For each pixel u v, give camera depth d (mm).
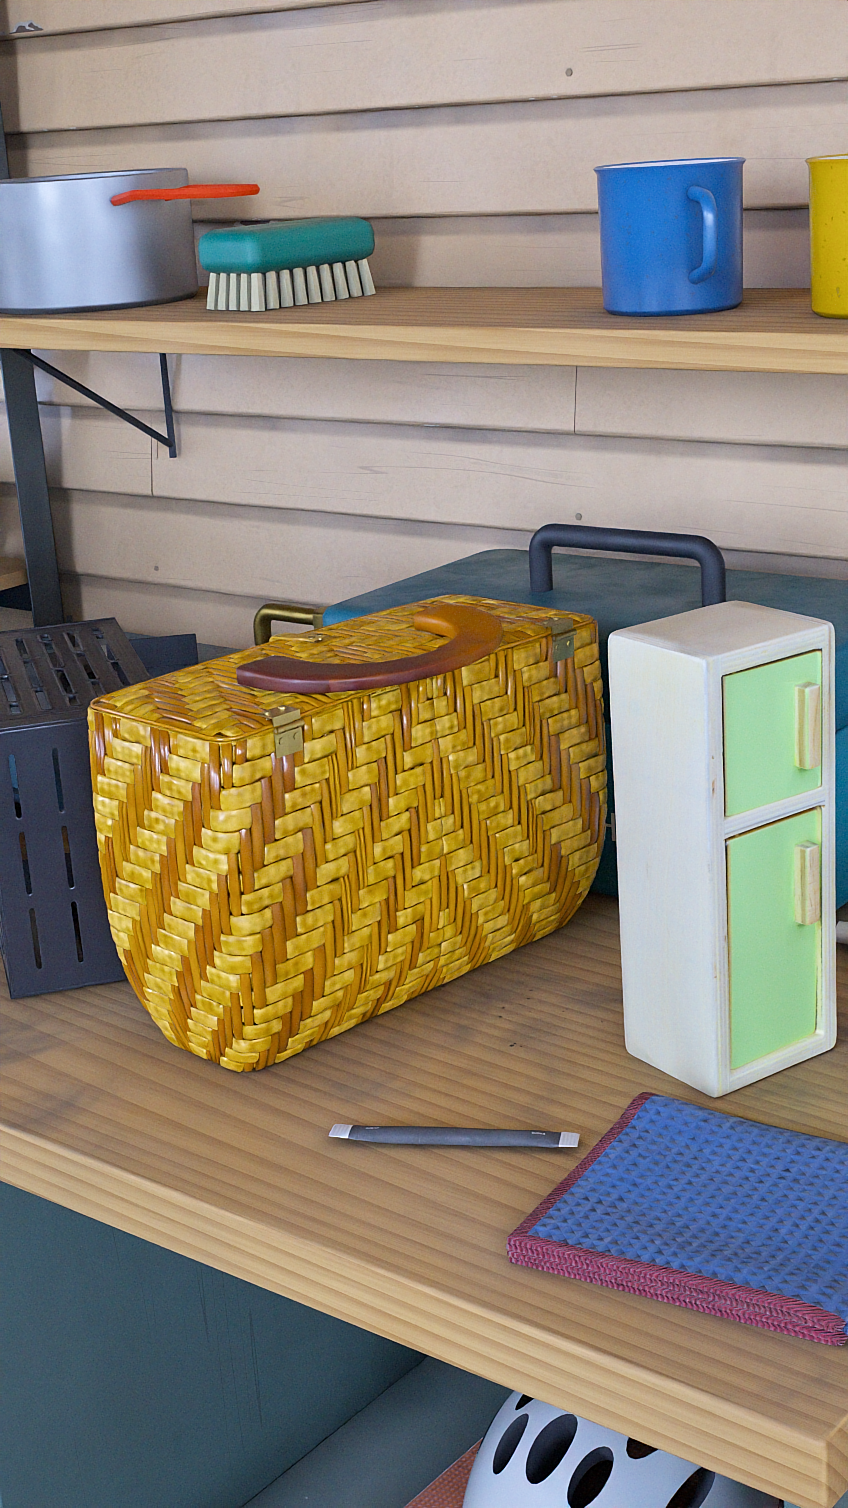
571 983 1051
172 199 1349
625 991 959
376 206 1382
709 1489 1088
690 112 1223
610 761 1127
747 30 1182
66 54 1530
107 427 1618
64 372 1625
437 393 1397
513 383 1356
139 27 1479
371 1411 1324
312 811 938
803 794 907
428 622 1029
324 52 1377
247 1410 1234
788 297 1153
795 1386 716
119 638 1192
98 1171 902
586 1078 949
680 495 1301
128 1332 1140
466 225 1349
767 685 880
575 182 1281
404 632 1041
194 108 1458
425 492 1429
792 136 1185
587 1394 750
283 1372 1257
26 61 1557
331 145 1398
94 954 1079
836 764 1085
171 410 1555
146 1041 1017
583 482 1346
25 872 1250
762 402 1244
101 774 968
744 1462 711
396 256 1389
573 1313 767
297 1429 1277
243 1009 942
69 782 1048
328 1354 1291
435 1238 824
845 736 1089
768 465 1258
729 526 1283
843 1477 702
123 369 1583
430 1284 792
